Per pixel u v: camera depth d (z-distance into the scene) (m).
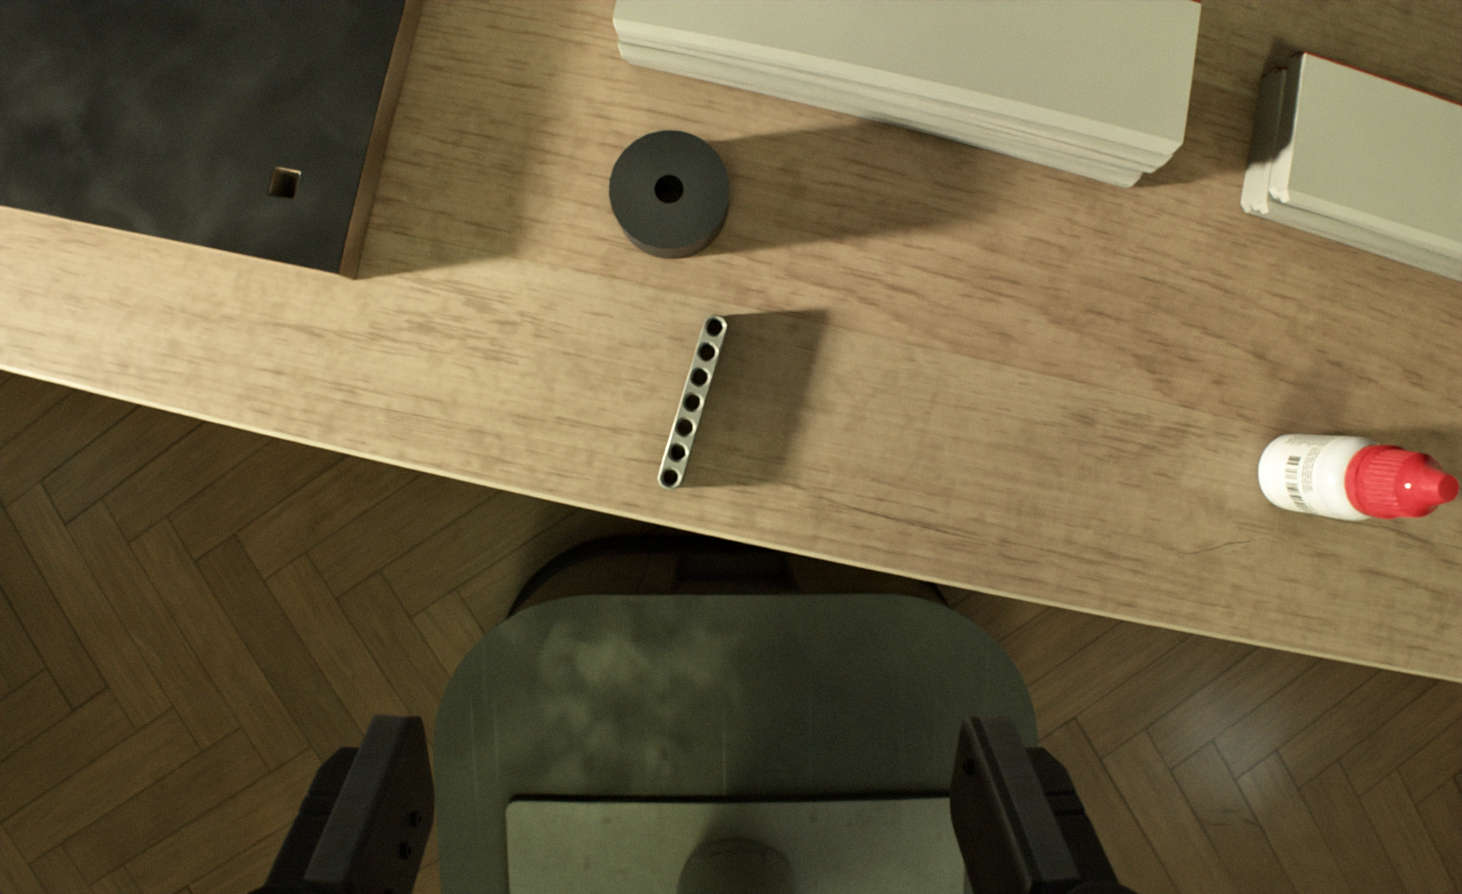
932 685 0.738
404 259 0.313
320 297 0.313
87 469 1.030
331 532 1.033
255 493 1.032
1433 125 0.285
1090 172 0.309
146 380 0.313
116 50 0.297
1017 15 0.278
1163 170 0.314
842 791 0.739
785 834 0.729
